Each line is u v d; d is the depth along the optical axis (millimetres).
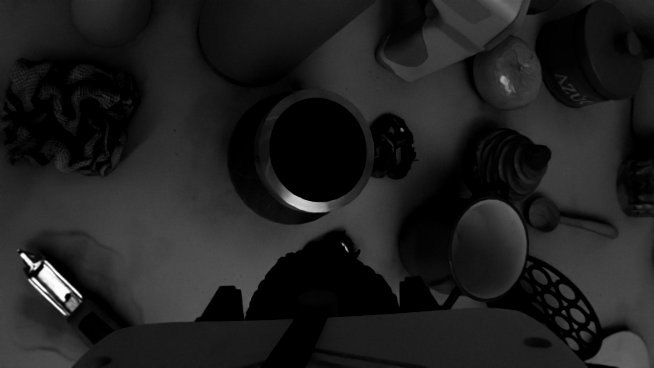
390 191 428
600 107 533
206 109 380
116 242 350
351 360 88
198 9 382
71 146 337
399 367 84
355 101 423
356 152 328
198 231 372
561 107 508
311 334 96
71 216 339
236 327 107
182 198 369
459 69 463
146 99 364
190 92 376
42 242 330
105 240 347
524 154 405
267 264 388
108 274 346
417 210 436
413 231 397
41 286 310
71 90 326
